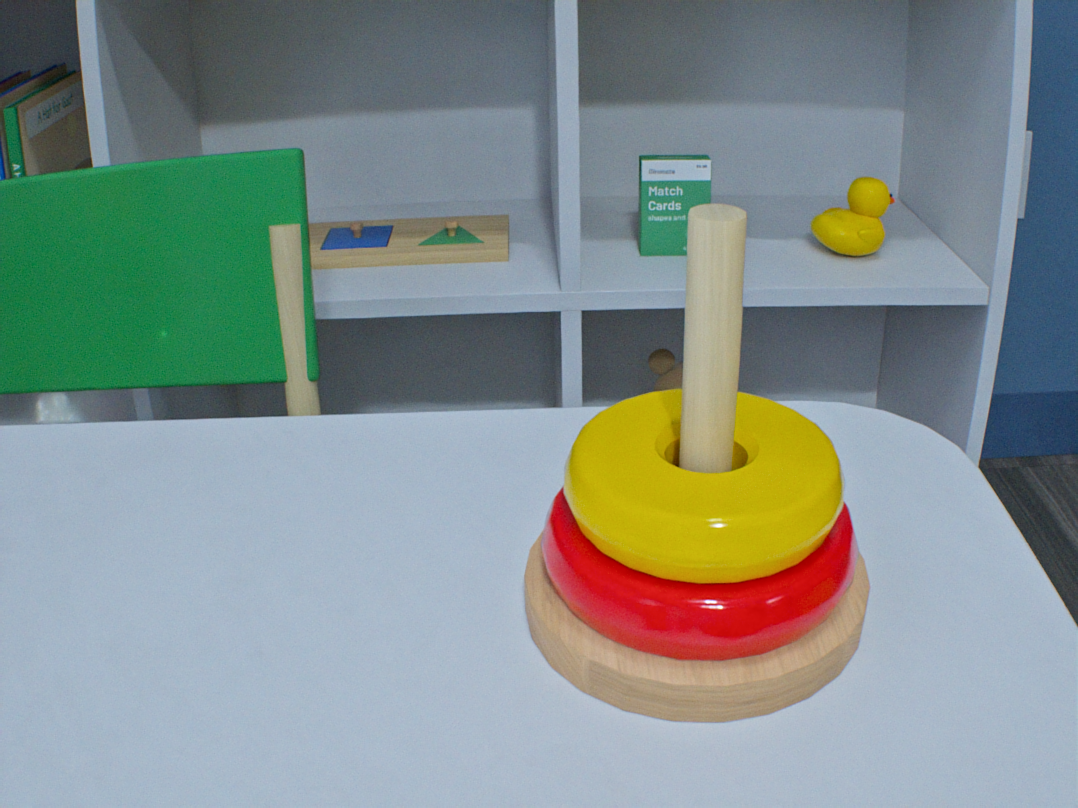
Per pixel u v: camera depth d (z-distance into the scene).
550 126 1.115
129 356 0.779
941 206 1.061
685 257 1.016
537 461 0.425
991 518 0.379
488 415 0.459
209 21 1.080
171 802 0.267
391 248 1.020
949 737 0.282
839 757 0.280
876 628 0.328
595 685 0.303
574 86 0.857
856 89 1.138
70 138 1.019
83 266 0.755
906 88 1.132
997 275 0.938
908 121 1.138
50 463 0.429
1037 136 1.179
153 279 0.760
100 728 0.291
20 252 0.749
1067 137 1.179
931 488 0.399
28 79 0.969
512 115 1.147
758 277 0.968
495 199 1.192
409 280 0.977
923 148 1.099
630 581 0.295
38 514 0.394
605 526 0.295
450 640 0.330
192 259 0.757
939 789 0.265
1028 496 1.302
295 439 0.444
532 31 1.103
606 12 1.095
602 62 1.121
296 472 0.421
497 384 1.300
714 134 1.162
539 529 0.383
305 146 1.155
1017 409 1.354
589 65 1.123
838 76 1.131
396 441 0.441
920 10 1.055
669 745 0.288
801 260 1.007
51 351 0.776
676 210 0.998
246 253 0.757
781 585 0.291
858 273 0.977
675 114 1.150
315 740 0.291
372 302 0.942
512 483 0.411
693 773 0.278
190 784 0.273
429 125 1.149
